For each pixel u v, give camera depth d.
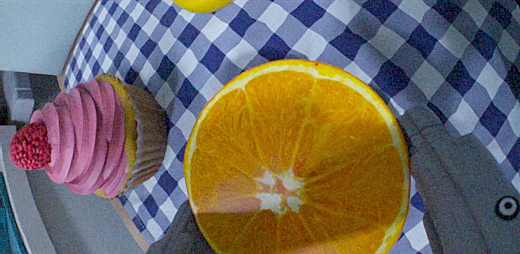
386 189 0.059
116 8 0.153
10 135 0.189
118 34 0.150
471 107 0.072
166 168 0.130
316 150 0.067
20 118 0.216
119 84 0.106
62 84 0.192
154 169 0.127
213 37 0.117
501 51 0.063
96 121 0.092
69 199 0.221
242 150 0.076
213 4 0.107
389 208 0.059
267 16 0.105
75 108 0.090
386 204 0.059
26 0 0.112
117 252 0.220
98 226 0.227
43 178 0.209
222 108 0.078
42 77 0.281
